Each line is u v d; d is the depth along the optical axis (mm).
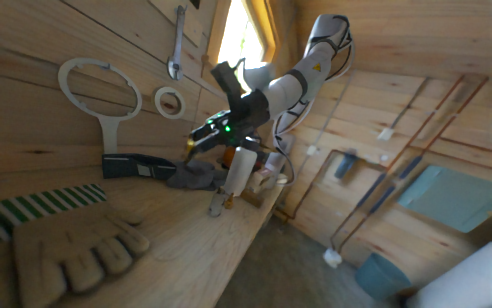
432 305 983
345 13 809
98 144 355
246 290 886
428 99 1050
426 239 1168
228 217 359
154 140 490
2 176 236
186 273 204
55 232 173
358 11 773
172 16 357
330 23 369
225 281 213
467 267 922
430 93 1040
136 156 377
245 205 444
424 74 1020
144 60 363
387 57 998
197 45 449
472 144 935
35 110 254
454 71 906
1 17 185
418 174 1137
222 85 199
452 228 1082
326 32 381
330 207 1524
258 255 1177
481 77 874
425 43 805
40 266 140
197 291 188
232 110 227
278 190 685
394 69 1081
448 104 1003
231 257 255
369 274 1193
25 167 263
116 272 165
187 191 403
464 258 1071
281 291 959
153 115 448
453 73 923
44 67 242
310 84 274
